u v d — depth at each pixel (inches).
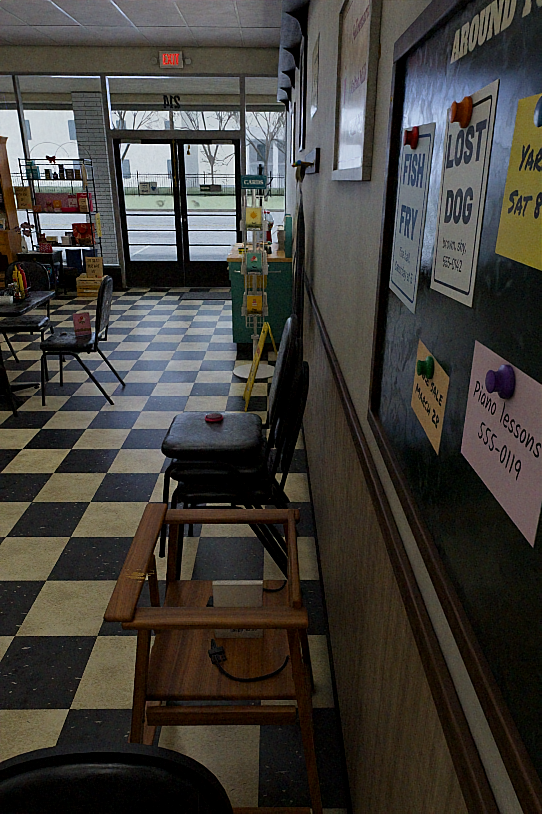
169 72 293.27
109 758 26.81
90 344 157.73
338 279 67.40
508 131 18.24
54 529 104.61
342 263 63.59
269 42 278.84
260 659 52.70
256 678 50.35
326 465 80.54
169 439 82.57
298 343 81.23
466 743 21.89
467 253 21.97
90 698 70.67
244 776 61.55
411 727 31.48
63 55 289.85
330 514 74.98
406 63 32.10
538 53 16.19
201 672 51.28
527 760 16.62
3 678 73.42
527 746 16.84
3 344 220.53
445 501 24.81
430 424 27.07
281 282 203.35
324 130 85.63
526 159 16.89
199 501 82.97
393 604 36.17
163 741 65.32
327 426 79.15
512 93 17.94
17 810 26.35
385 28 39.59
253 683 50.19
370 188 45.55
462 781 21.65
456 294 23.27
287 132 291.73
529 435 16.67
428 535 27.12
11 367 193.84
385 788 38.64
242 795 59.65
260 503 84.25
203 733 66.29
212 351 213.14
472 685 22.31
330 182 76.75
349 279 57.83
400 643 34.19
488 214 19.91
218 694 49.14
